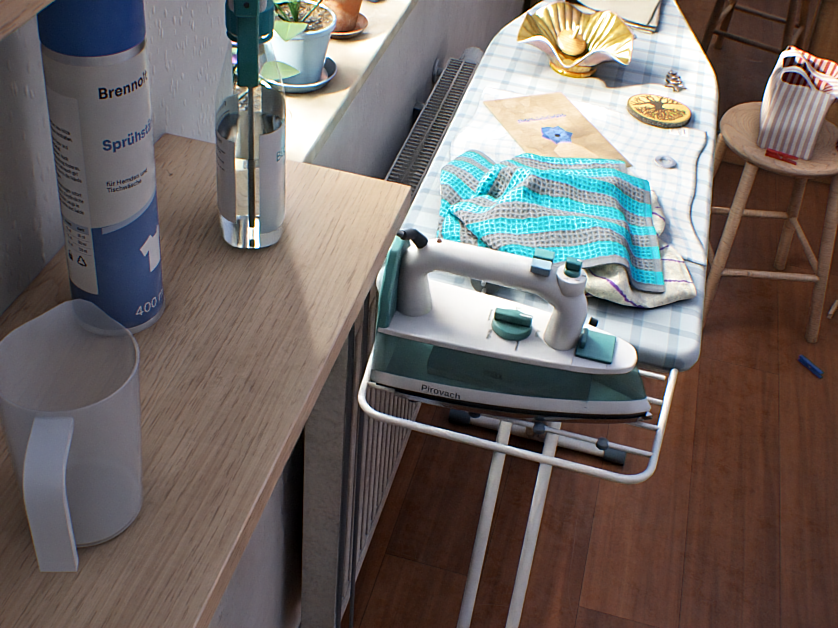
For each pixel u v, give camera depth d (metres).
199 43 0.956
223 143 0.750
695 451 2.377
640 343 1.203
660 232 1.338
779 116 2.438
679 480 2.306
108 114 0.626
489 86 1.647
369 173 1.710
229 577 0.593
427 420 2.388
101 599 0.557
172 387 0.682
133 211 0.670
